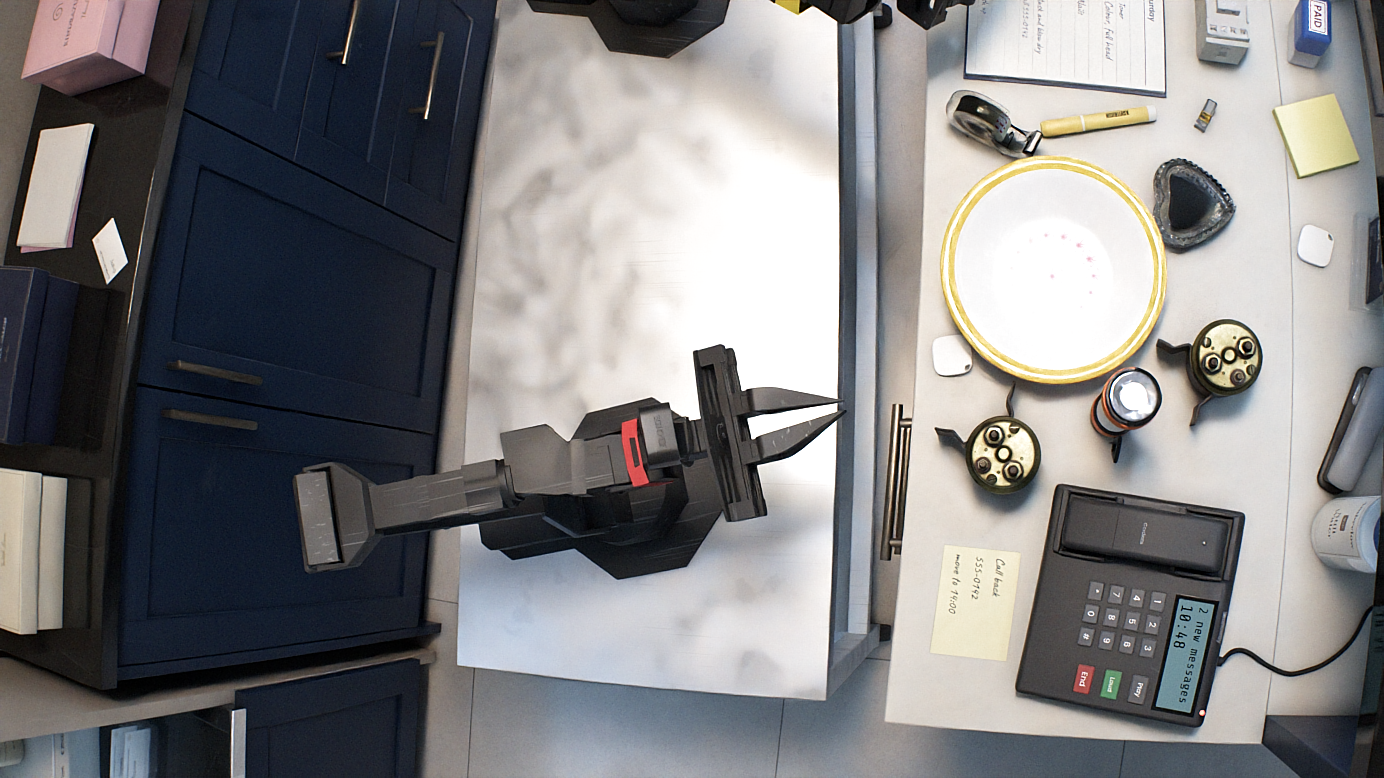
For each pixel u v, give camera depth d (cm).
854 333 177.8
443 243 187.5
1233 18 86.2
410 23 169.8
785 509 117.7
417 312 181.7
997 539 94.5
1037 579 92.9
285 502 147.8
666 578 120.8
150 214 115.2
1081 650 87.4
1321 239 87.0
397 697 177.1
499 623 126.5
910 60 180.5
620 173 129.1
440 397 199.4
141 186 115.4
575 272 129.2
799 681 114.6
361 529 93.7
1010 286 96.5
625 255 127.5
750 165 124.1
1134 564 86.3
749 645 116.9
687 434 87.1
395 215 171.4
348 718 162.1
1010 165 93.6
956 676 93.9
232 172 130.9
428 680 193.9
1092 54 96.1
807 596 115.6
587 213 129.8
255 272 138.6
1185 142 93.1
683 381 123.2
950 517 96.1
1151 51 94.2
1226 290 90.4
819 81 122.8
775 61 124.8
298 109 143.4
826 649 114.2
